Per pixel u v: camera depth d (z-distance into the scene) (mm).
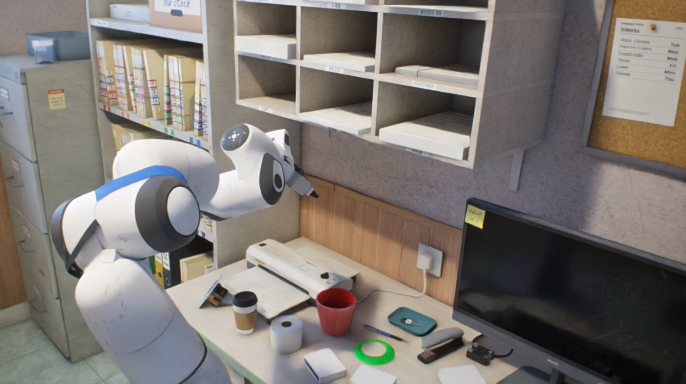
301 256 1709
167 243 719
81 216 734
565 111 1271
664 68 1094
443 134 1195
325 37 1414
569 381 1326
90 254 735
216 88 1607
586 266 1112
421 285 1688
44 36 2303
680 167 1117
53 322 2388
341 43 1462
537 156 1343
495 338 1310
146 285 723
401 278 1740
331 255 1894
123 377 2351
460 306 1359
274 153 1171
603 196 1256
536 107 1237
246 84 1590
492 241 1251
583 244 1106
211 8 1525
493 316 1298
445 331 1409
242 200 1107
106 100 2121
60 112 2087
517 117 1180
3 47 2311
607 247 1072
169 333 740
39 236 2222
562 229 1133
